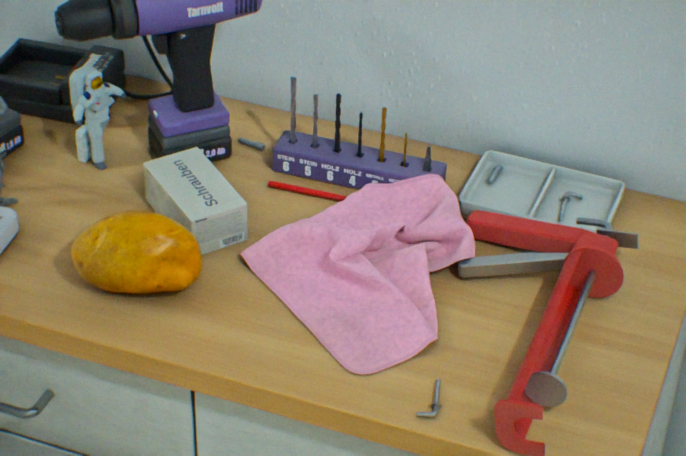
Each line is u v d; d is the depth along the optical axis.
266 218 1.528
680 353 1.578
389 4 1.564
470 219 1.498
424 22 1.561
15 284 1.435
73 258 1.407
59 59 1.704
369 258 1.478
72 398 1.459
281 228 1.476
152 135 1.597
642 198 1.574
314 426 1.361
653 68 1.499
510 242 1.487
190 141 1.574
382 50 1.599
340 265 1.426
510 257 1.445
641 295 1.448
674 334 1.405
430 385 1.341
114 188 1.562
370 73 1.621
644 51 1.492
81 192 1.555
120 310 1.409
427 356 1.371
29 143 1.622
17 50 1.705
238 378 1.341
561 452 1.280
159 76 1.724
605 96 1.536
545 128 1.583
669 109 1.518
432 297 1.426
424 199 1.534
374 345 1.374
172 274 1.394
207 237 1.469
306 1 1.597
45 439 1.510
